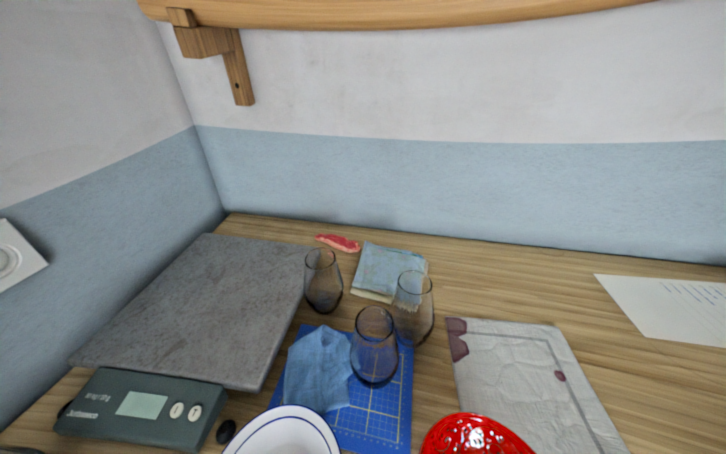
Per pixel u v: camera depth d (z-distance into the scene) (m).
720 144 0.606
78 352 0.533
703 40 0.538
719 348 0.571
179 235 0.785
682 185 0.649
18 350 0.526
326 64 0.652
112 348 0.533
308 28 0.532
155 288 0.633
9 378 0.523
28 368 0.540
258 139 0.786
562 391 0.499
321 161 0.780
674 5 0.522
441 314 0.616
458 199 0.755
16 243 0.499
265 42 0.658
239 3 0.531
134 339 0.543
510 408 0.477
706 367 0.544
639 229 0.709
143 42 0.667
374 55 0.623
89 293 0.602
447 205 0.770
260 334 0.537
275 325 0.550
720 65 0.551
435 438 0.404
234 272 0.661
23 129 0.504
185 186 0.790
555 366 0.529
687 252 0.719
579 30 0.548
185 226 0.801
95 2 0.587
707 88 0.567
